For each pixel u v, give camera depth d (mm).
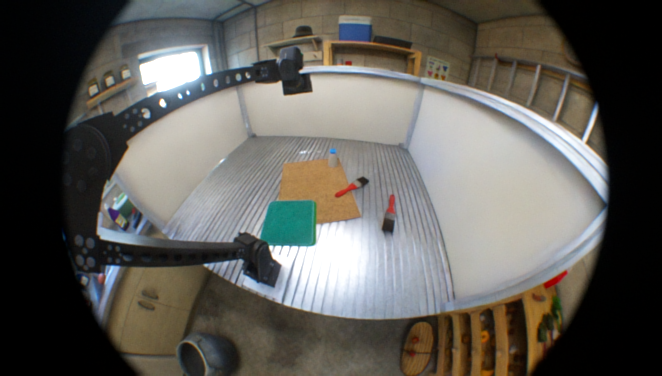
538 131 97
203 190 711
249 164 914
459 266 359
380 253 492
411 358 471
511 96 462
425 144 791
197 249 154
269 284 344
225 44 987
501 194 244
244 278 394
